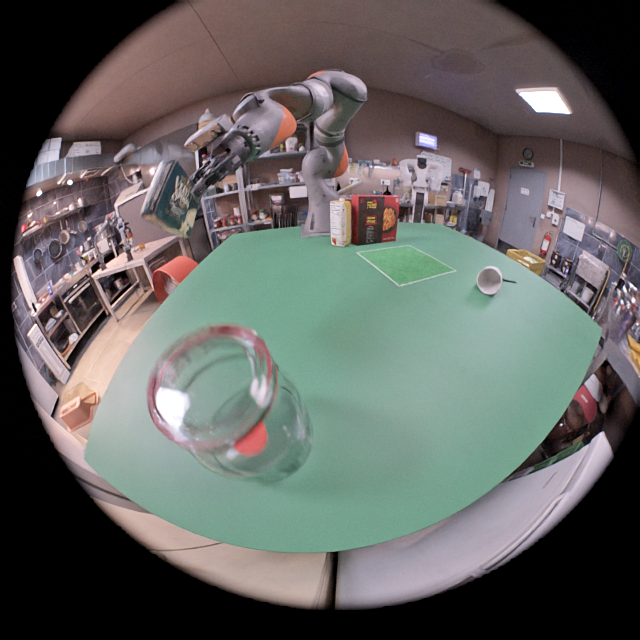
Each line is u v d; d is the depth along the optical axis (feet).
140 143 4.588
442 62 2.933
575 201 4.099
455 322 1.209
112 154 3.149
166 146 4.827
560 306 1.188
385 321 1.266
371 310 1.375
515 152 7.195
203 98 4.677
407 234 3.192
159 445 0.413
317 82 1.129
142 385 0.661
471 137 8.065
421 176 6.165
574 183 3.741
